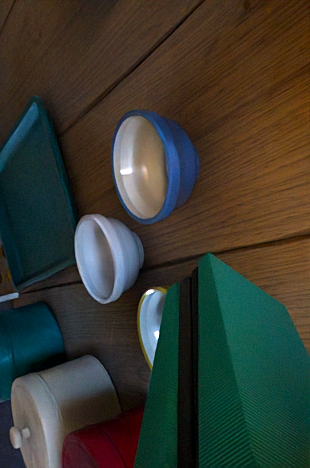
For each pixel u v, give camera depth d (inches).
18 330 29.14
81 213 24.63
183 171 15.03
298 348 2.40
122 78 19.46
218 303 2.18
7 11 27.44
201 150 16.17
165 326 2.49
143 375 22.28
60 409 23.55
